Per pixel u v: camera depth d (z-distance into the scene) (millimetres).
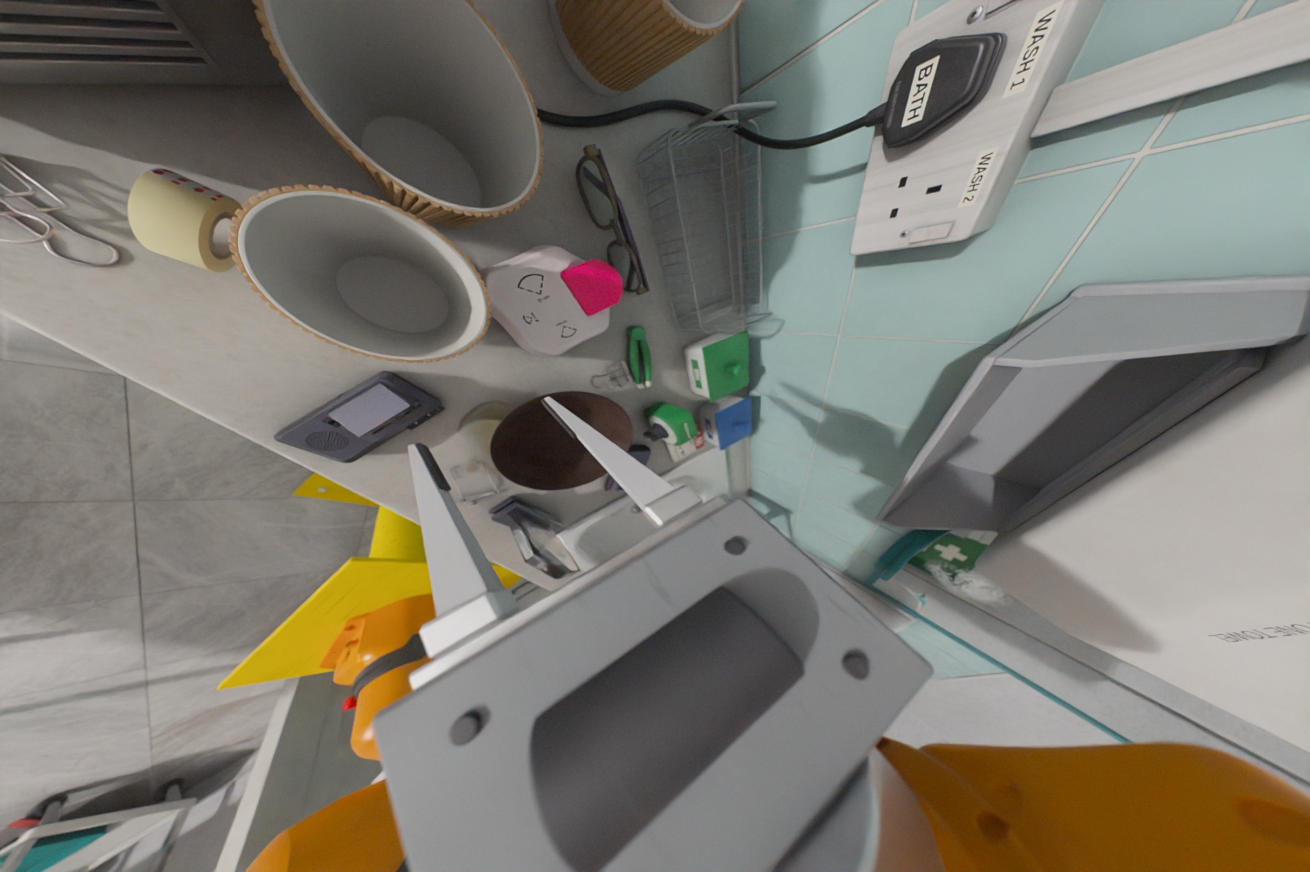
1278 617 142
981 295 256
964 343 285
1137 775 55
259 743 1392
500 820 56
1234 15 137
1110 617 200
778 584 83
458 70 155
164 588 894
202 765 1292
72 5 104
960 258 250
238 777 1320
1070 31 151
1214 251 174
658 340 398
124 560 815
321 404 248
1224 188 161
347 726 884
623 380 402
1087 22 155
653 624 76
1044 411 266
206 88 156
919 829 57
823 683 71
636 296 347
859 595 704
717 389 444
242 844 593
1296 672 150
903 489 268
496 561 458
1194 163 163
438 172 212
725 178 319
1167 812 50
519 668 70
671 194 308
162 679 1024
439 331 245
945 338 293
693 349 407
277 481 902
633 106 249
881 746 89
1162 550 165
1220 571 150
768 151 300
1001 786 66
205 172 168
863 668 71
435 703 65
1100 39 160
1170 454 149
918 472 258
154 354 191
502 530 430
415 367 269
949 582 493
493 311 256
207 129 162
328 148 185
